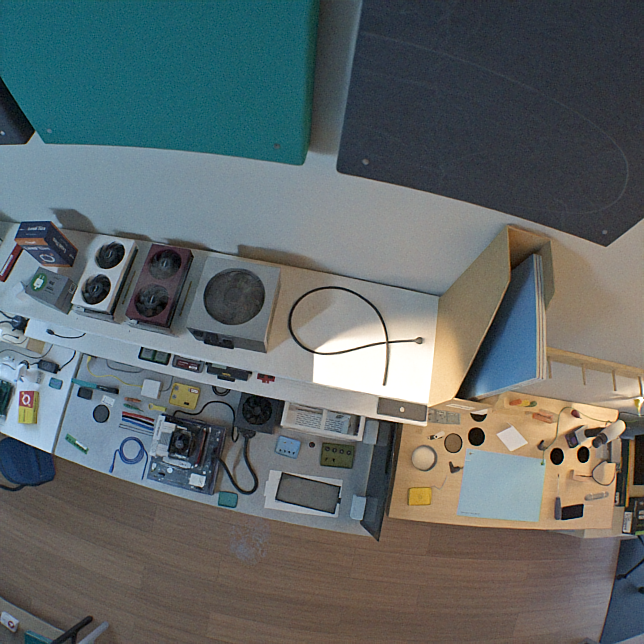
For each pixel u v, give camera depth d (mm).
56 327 1126
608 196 352
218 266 710
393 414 1072
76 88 359
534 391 1395
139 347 1116
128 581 1830
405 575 1908
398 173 426
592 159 315
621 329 734
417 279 761
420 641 1758
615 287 592
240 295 691
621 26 175
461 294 661
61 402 1446
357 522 1342
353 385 729
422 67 285
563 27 202
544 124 300
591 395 1297
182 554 1912
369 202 565
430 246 639
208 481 1301
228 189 601
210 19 272
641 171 298
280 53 301
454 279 726
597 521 1247
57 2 244
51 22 266
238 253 813
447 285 756
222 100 367
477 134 340
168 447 1288
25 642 1375
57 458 2051
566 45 216
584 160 320
